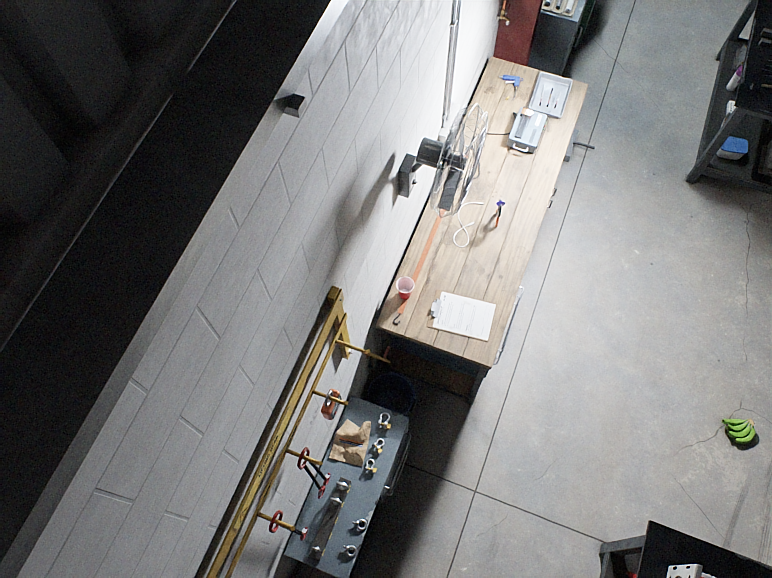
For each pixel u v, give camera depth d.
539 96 4.055
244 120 0.989
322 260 2.158
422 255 3.599
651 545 2.946
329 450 3.403
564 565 3.743
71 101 0.885
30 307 0.885
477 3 3.257
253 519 2.284
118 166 0.964
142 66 0.989
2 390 0.818
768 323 4.350
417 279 3.542
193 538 1.856
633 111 5.083
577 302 4.418
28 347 0.841
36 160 0.847
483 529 3.825
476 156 2.615
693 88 5.174
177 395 1.430
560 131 3.945
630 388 4.171
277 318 1.912
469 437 4.047
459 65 3.358
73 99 0.882
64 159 0.895
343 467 3.367
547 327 4.345
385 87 2.182
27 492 0.767
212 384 1.603
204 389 1.565
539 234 4.636
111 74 0.928
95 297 0.870
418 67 2.529
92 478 1.198
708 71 5.245
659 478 3.941
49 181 0.882
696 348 4.280
